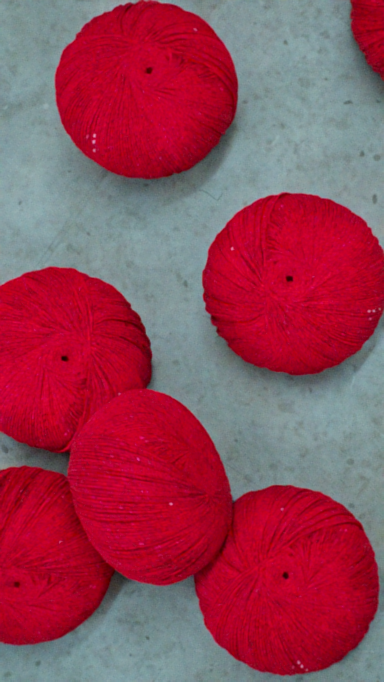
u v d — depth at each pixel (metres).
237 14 0.884
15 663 0.858
